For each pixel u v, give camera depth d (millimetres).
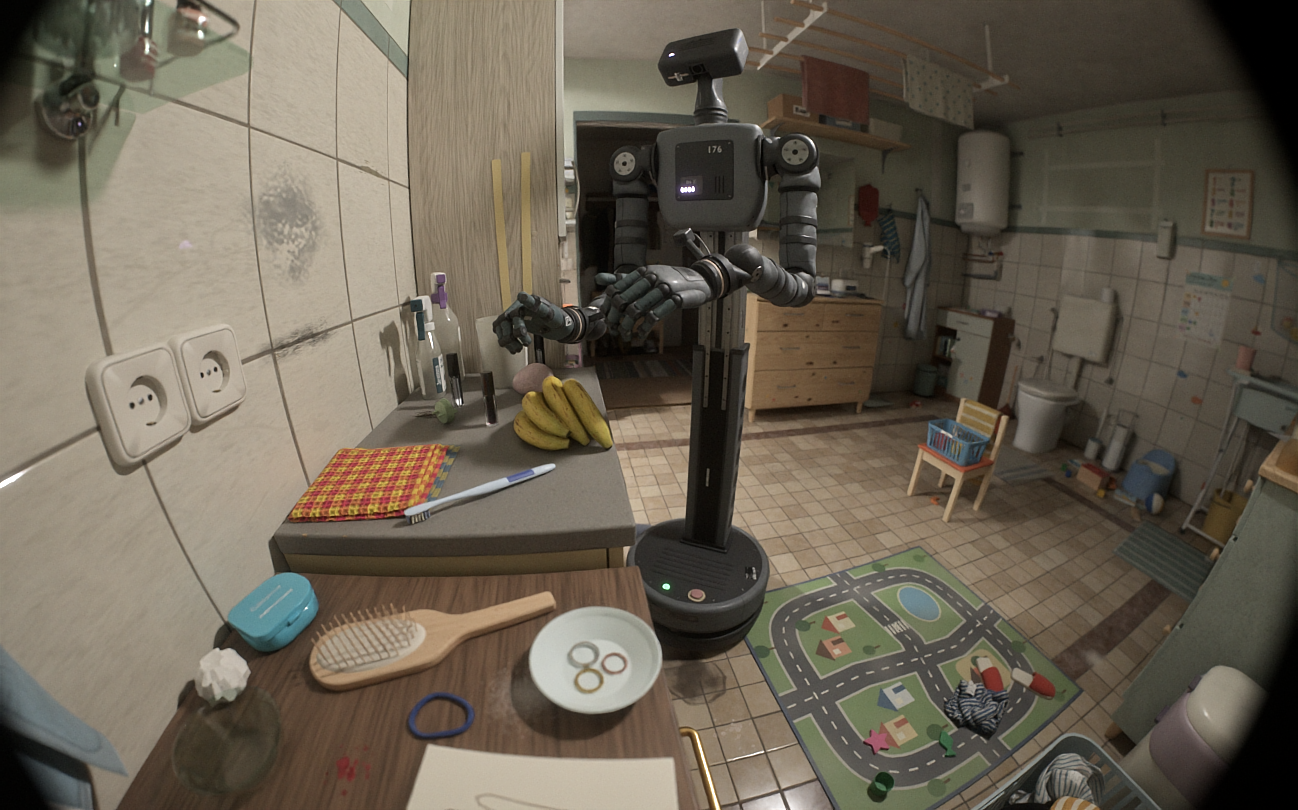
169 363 224
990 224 2448
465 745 211
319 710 214
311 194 434
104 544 157
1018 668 830
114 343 178
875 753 723
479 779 188
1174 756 253
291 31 318
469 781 185
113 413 171
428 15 648
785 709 893
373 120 580
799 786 693
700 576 1134
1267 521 277
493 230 835
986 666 864
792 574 1398
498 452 539
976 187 2424
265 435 361
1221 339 1052
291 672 237
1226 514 880
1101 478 1557
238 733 177
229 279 303
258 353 355
